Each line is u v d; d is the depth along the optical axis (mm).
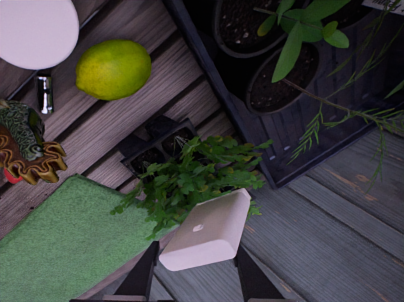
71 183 424
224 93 333
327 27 222
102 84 277
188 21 253
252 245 656
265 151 557
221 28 258
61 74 302
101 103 352
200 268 698
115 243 605
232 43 272
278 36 282
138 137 391
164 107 397
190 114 414
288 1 212
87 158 404
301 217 625
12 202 414
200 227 264
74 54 292
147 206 390
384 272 532
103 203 488
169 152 402
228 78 344
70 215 479
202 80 379
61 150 233
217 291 663
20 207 427
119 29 290
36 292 635
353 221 571
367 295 533
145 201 385
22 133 237
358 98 538
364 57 457
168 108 393
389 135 593
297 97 360
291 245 618
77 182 427
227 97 339
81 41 286
